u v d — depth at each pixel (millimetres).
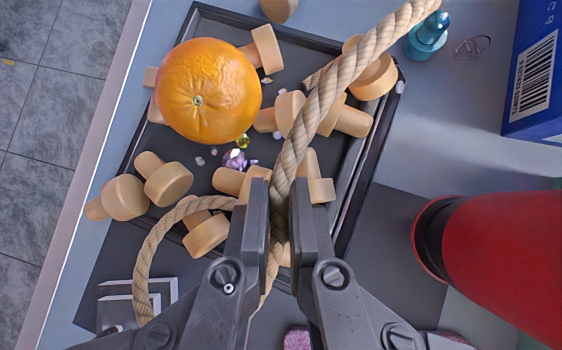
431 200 208
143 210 196
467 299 199
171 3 262
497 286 114
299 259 81
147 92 253
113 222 239
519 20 216
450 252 149
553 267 88
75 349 64
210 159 210
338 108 169
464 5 228
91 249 239
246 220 86
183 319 68
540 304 93
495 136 211
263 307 215
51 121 899
